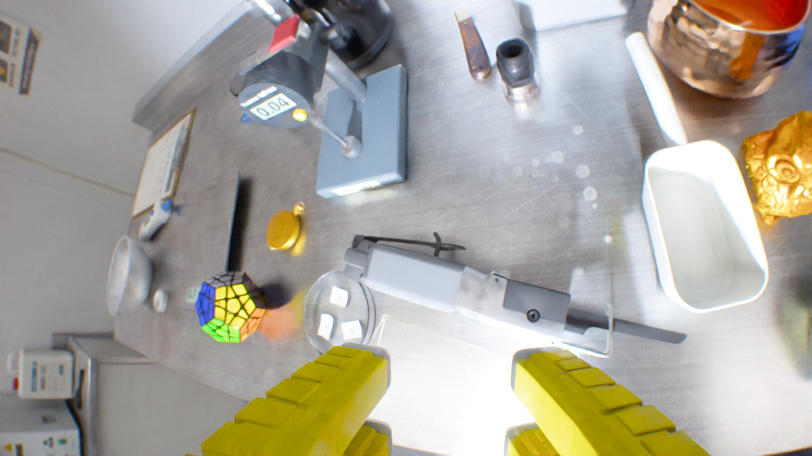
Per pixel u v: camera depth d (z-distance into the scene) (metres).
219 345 0.412
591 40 0.267
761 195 0.154
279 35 0.181
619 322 0.196
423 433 0.259
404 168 0.325
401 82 0.339
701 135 0.206
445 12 0.360
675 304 0.195
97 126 0.834
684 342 0.186
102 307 1.261
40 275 0.984
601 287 0.224
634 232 0.220
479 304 0.227
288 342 0.351
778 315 0.153
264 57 0.195
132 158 1.086
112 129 0.868
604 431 0.056
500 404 0.237
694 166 0.194
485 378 0.248
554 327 0.200
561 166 0.258
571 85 0.268
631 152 0.233
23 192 0.924
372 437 0.100
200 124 0.617
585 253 0.235
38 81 0.563
